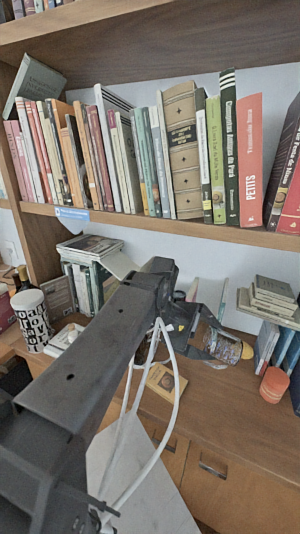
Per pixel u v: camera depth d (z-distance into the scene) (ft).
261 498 1.796
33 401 0.476
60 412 0.457
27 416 0.490
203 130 1.310
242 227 1.479
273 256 2.307
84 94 2.402
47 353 2.326
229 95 1.204
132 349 0.711
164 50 1.555
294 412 1.878
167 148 1.453
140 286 0.961
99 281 2.669
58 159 1.834
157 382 2.049
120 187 1.704
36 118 1.766
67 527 0.424
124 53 1.617
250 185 1.332
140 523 1.235
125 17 1.235
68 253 2.642
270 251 2.298
